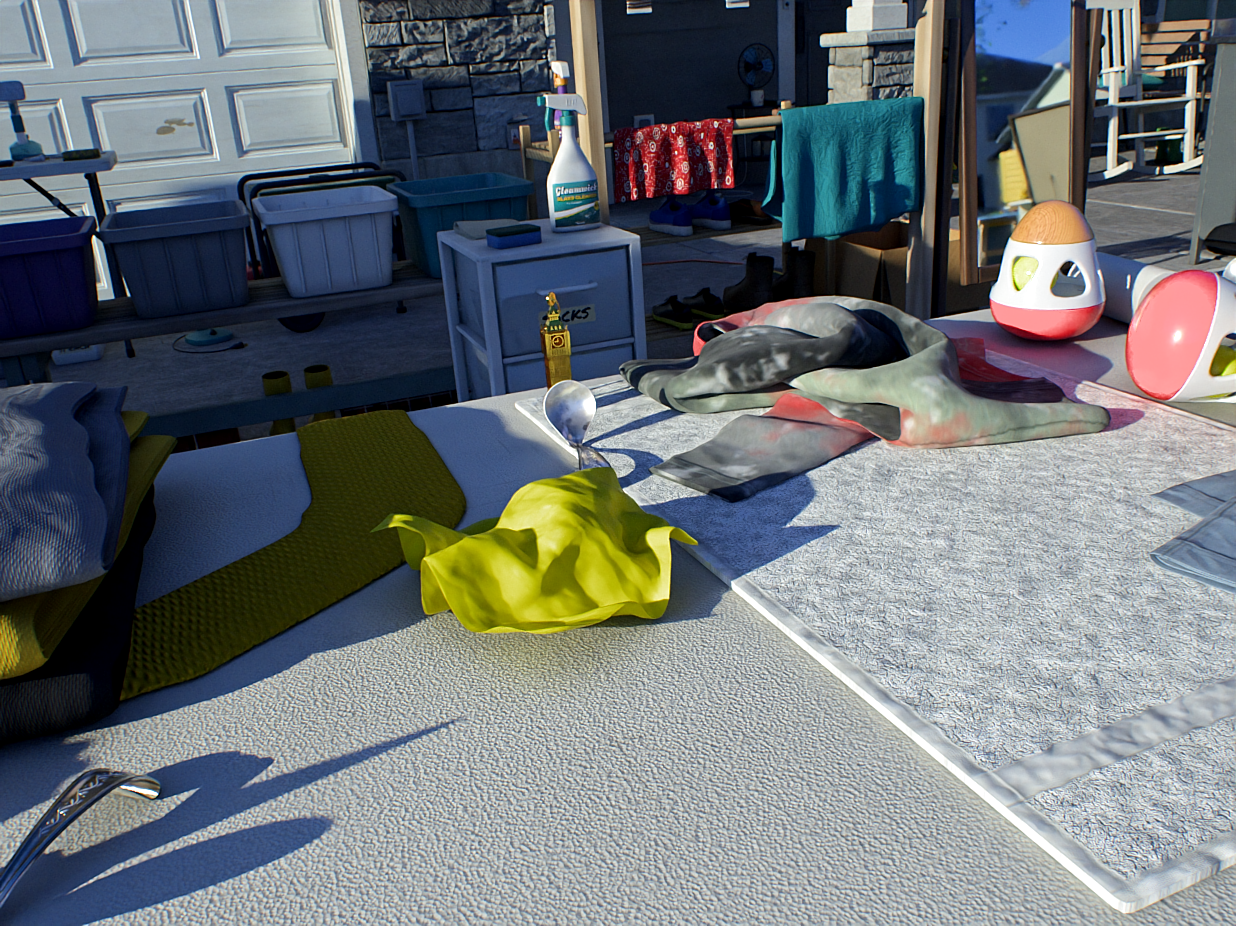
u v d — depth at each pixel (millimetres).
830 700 430
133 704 461
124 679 471
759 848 354
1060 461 634
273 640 504
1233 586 481
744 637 479
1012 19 2706
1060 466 627
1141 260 4499
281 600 532
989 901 326
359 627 511
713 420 742
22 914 348
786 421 688
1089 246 839
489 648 485
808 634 470
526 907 336
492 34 4999
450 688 456
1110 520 556
